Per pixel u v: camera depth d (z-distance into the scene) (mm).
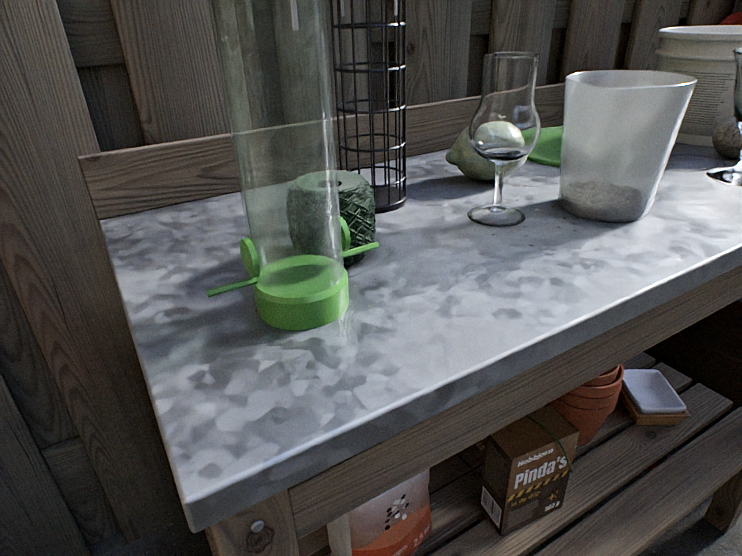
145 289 410
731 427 934
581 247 451
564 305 368
